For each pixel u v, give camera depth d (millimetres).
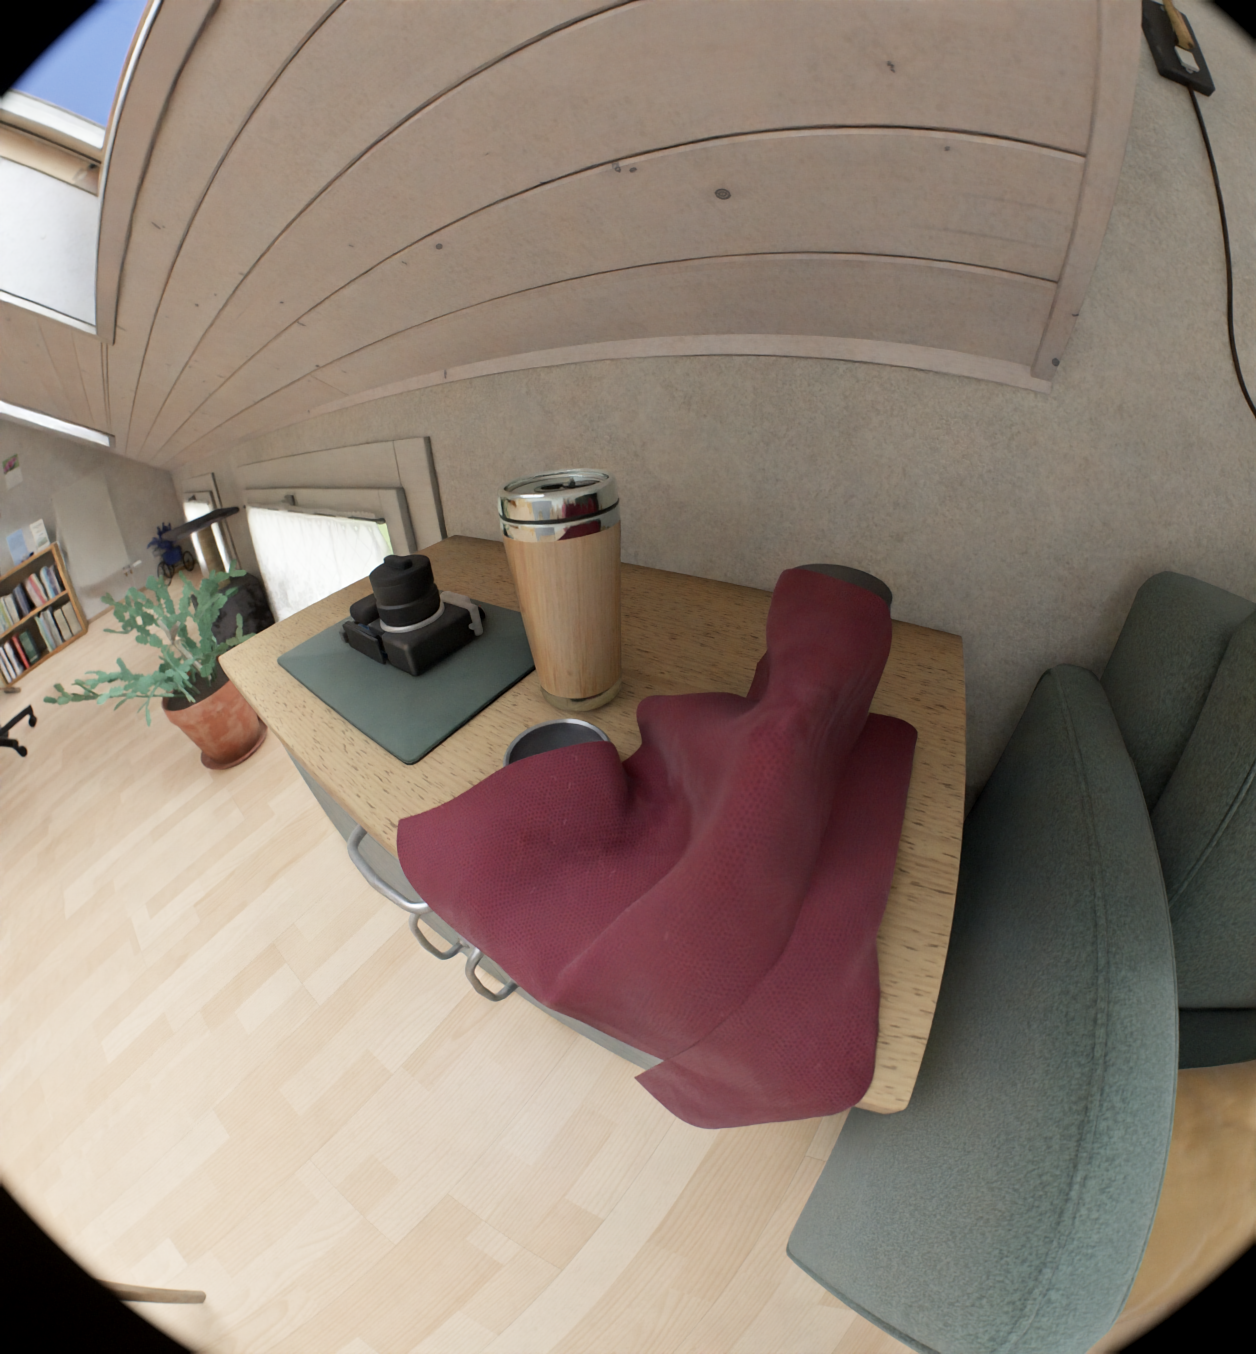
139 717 1175
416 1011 576
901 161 168
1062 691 330
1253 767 126
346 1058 474
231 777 989
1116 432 278
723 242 295
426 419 701
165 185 150
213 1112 291
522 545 296
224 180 183
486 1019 582
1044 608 393
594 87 161
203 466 1677
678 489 550
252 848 808
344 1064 464
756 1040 153
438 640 423
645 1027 182
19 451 1130
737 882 158
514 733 355
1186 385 211
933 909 211
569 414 570
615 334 468
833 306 334
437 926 583
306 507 1016
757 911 160
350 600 581
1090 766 249
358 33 85
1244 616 182
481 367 586
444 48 117
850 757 289
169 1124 219
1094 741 264
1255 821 118
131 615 799
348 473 873
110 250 190
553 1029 577
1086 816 221
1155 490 275
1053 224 154
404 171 233
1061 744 292
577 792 266
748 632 472
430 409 685
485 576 620
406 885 507
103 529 1993
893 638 454
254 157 170
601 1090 493
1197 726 188
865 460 429
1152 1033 88
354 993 581
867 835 232
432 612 429
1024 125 100
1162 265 167
